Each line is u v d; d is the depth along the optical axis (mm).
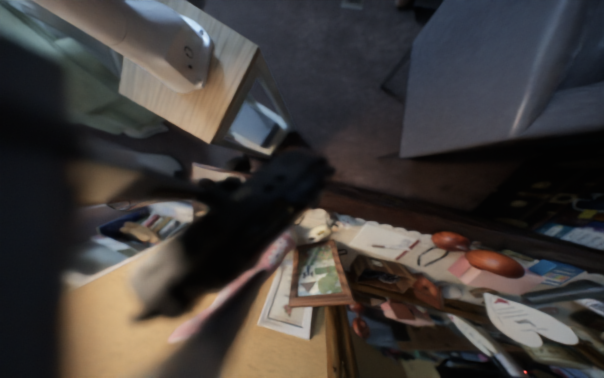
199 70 354
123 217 705
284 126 873
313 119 958
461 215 763
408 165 984
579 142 723
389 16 721
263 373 252
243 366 256
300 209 55
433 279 431
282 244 308
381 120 903
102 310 291
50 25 524
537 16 257
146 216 831
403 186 1046
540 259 357
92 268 537
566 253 342
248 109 777
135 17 241
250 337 299
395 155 770
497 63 316
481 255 264
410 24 721
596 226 679
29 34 488
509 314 361
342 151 1012
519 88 290
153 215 839
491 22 318
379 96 856
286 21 785
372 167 1025
